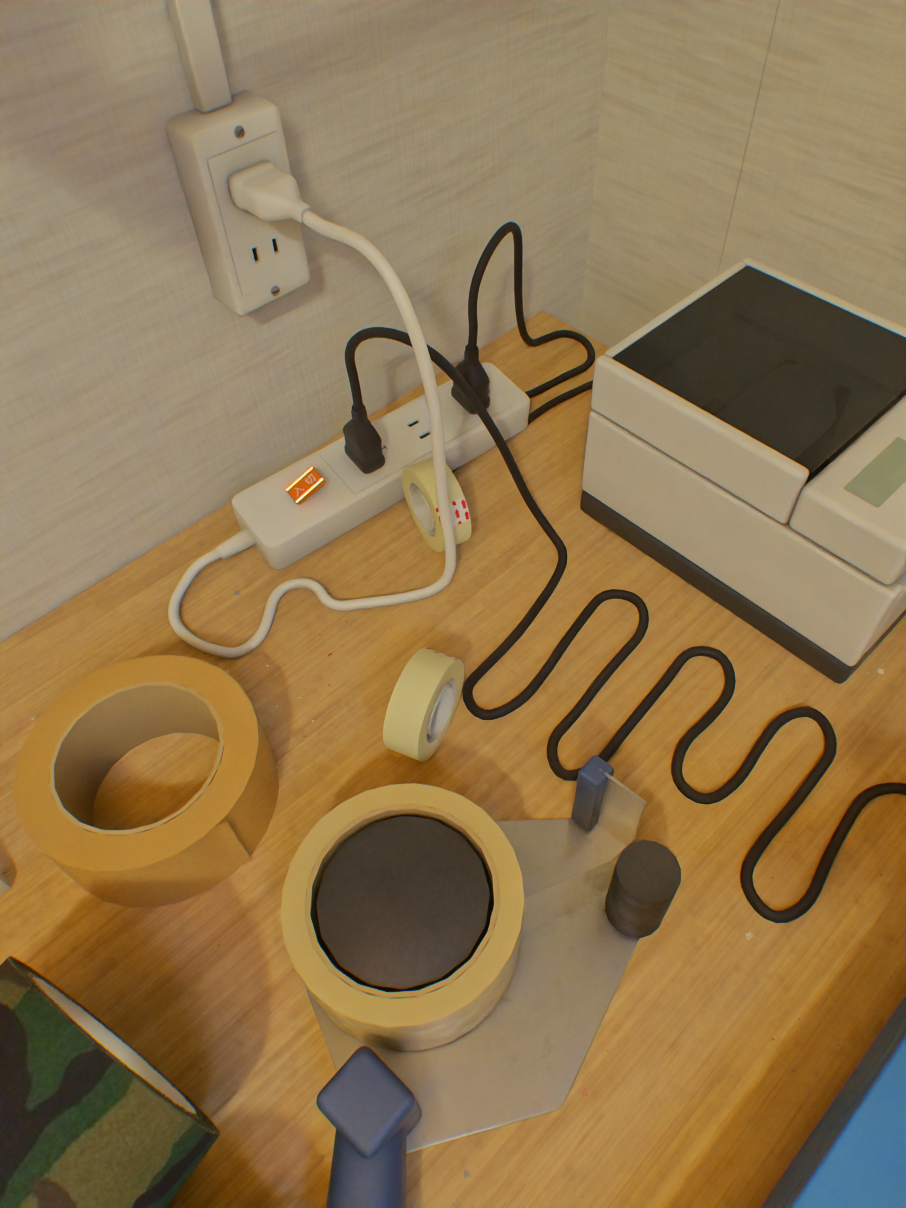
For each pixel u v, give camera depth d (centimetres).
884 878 41.0
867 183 50.8
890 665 48.2
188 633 49.6
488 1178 34.0
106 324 44.2
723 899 40.5
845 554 41.2
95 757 43.7
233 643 50.0
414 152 51.8
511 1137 34.9
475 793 44.0
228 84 40.5
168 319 46.5
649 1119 35.2
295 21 42.1
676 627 50.1
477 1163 34.4
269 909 40.6
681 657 48.2
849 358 45.7
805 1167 30.9
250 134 41.3
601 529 54.8
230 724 41.2
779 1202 30.6
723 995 38.0
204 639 50.2
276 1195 33.8
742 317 48.1
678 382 44.8
